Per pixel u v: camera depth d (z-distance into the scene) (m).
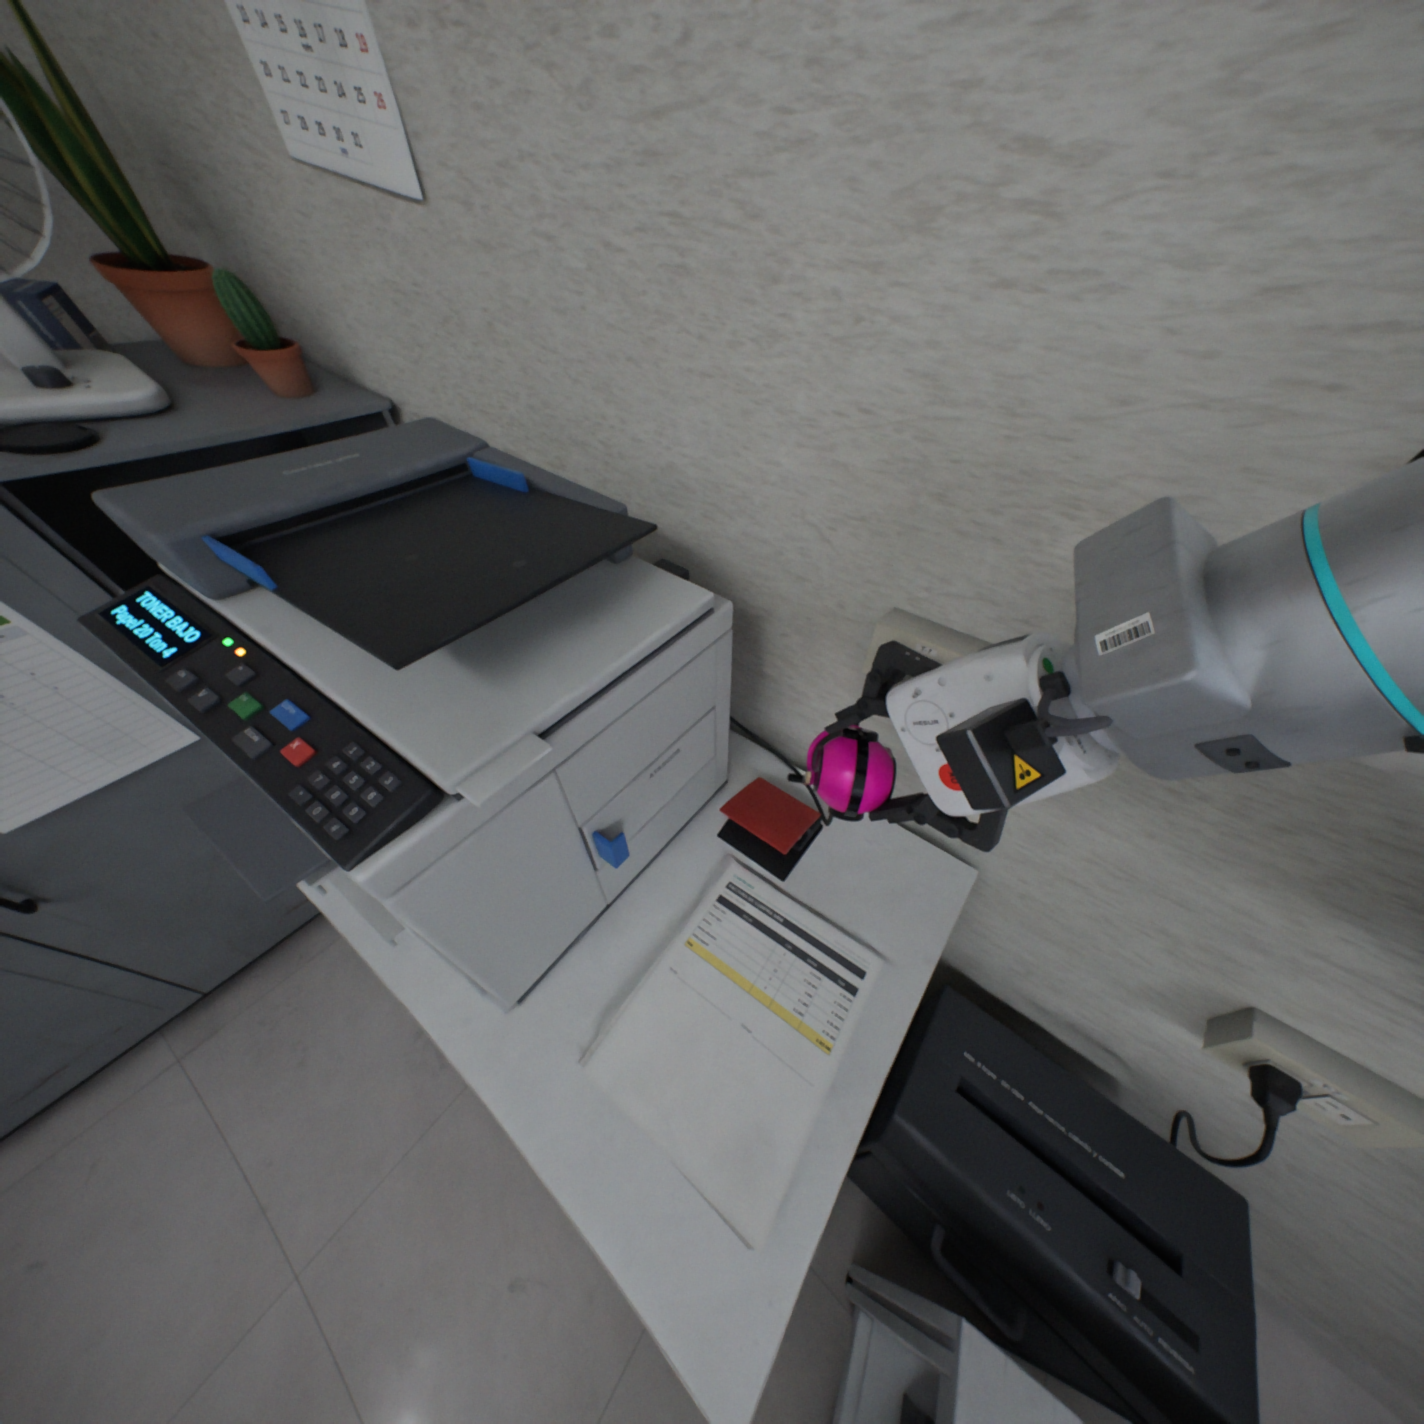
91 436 0.750
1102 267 0.350
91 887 0.949
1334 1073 0.583
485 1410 0.892
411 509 0.513
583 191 0.523
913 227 0.390
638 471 0.685
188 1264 1.001
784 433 0.531
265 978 1.281
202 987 1.184
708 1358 0.441
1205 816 0.515
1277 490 0.363
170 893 1.039
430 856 0.370
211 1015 1.236
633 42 0.438
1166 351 0.354
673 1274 0.466
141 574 1.134
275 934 1.246
